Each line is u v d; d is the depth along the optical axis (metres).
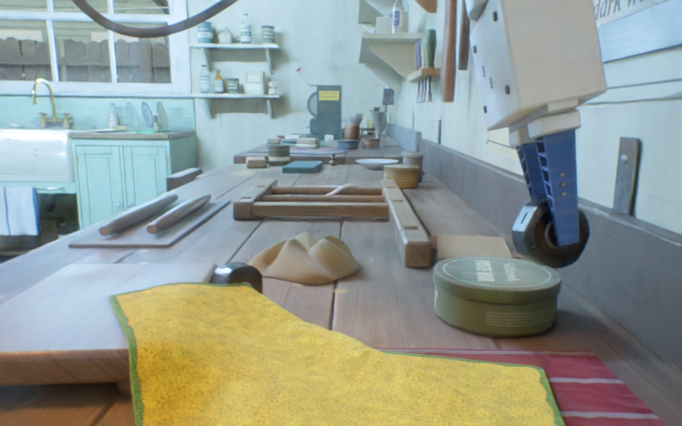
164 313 0.386
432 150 1.579
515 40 0.334
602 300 0.505
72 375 0.339
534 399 0.343
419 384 0.330
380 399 0.324
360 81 3.990
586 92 0.333
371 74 3.981
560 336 0.453
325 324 0.474
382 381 0.340
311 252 0.620
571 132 0.350
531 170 0.405
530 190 0.416
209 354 0.354
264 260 0.618
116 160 3.505
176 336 0.356
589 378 0.380
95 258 0.683
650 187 0.468
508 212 0.806
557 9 0.332
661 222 0.451
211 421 0.309
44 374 0.338
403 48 2.032
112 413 0.336
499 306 0.442
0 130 3.919
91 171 3.521
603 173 0.554
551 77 0.333
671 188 0.438
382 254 0.707
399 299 0.538
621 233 0.471
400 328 0.466
